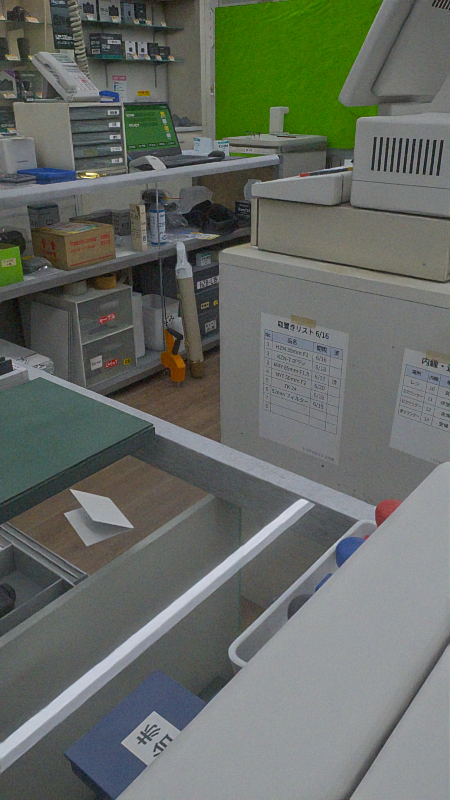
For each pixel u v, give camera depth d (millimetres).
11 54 4463
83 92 2592
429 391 1166
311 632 200
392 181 1122
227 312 1409
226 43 4753
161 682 364
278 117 4431
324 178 1190
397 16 1014
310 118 4508
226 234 3077
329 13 4174
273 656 191
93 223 2594
